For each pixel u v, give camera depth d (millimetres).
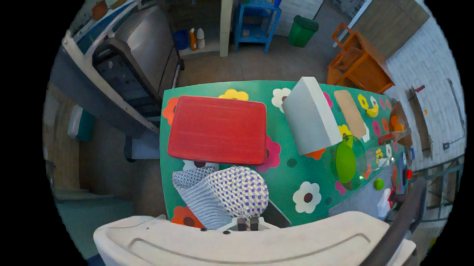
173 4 832
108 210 375
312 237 61
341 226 63
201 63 1243
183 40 1063
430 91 480
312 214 283
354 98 461
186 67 1195
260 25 1438
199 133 228
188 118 232
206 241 61
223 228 94
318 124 235
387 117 520
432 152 474
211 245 57
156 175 842
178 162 264
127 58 330
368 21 1008
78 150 537
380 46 1034
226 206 138
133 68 387
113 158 750
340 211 294
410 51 618
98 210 278
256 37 1266
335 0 5099
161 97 750
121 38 296
